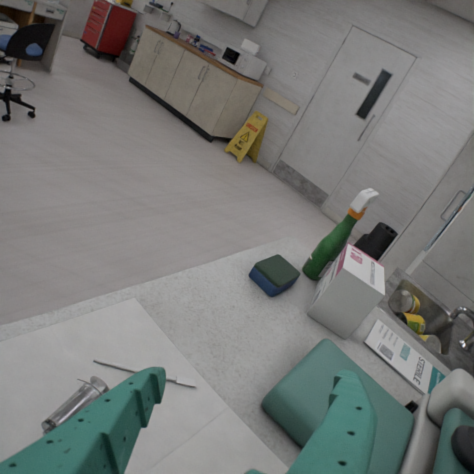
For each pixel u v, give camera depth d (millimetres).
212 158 3953
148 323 460
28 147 2360
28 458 62
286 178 4420
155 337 446
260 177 4183
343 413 78
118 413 81
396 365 629
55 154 2461
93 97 3860
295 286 715
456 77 3118
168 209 2583
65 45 5454
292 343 562
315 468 61
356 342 646
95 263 1779
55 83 3694
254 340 529
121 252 1949
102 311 439
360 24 3595
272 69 4313
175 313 500
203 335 490
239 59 4097
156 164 3132
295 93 4180
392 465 367
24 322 368
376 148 3710
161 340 447
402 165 3570
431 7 3131
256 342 527
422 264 1310
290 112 4227
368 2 3498
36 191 2011
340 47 3785
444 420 417
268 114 4434
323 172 4126
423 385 611
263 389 455
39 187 2056
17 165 2123
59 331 382
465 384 449
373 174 3768
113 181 2541
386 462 368
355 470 60
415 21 3252
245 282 646
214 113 4223
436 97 3265
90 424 76
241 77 4010
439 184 2085
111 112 3713
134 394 92
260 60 4152
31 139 2469
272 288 636
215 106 4202
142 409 94
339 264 647
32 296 1418
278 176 4483
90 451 67
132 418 89
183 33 5085
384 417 434
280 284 632
